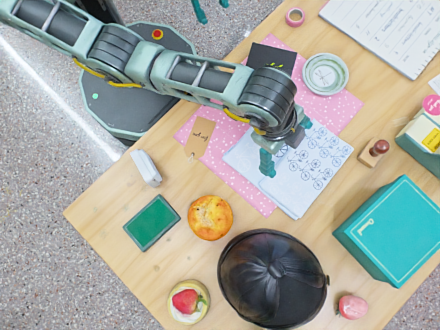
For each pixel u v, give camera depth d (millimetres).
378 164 746
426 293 1543
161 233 725
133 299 1594
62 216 1688
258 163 746
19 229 1684
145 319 1574
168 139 779
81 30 649
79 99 1810
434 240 606
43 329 1585
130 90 1522
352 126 766
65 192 1712
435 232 609
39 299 1613
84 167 1733
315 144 745
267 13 1863
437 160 680
